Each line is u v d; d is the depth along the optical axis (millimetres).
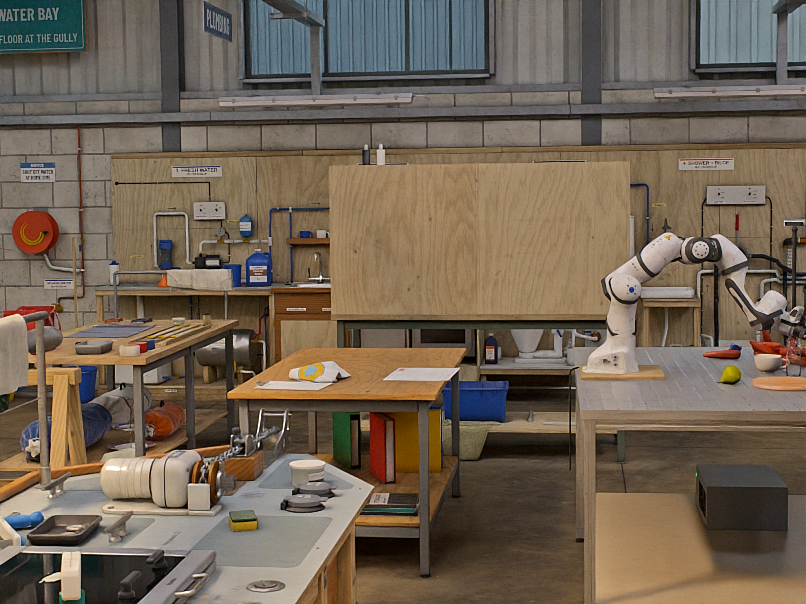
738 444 8595
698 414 4511
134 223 11023
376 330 10270
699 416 4511
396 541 6362
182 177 10939
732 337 10478
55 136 11117
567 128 10573
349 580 3920
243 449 4066
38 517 3503
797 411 4473
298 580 3016
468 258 8052
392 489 6438
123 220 11033
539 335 10326
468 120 10672
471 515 6842
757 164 10344
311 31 10696
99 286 11180
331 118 10734
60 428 6196
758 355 5404
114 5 11176
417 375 6217
